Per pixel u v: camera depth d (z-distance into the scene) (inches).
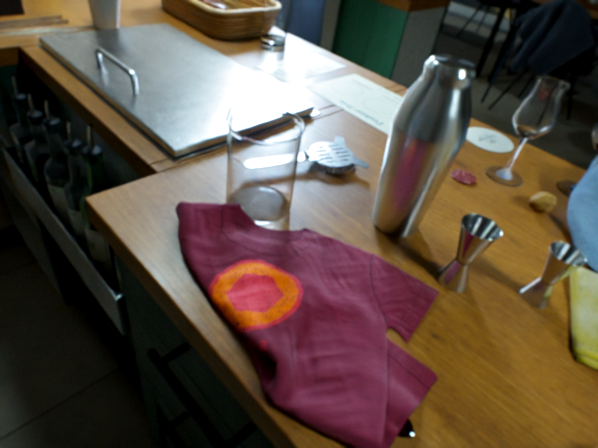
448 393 15.80
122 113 28.67
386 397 14.77
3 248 65.06
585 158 114.91
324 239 21.41
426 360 16.79
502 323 18.76
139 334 27.24
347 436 13.59
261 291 17.54
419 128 18.25
